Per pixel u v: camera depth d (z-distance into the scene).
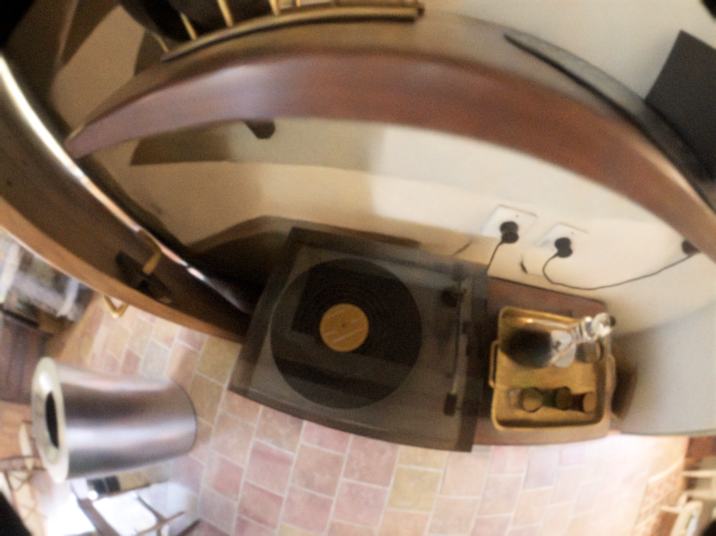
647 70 0.081
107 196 0.600
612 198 0.251
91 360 1.054
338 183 0.410
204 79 0.050
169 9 0.056
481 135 0.054
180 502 0.713
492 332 0.482
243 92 0.055
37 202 0.094
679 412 0.274
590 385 0.398
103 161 0.437
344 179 0.398
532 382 0.421
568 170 0.054
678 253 0.246
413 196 0.397
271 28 0.079
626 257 0.340
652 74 0.080
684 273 0.273
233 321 0.620
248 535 0.681
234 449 0.928
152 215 0.738
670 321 0.462
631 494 0.517
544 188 0.296
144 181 0.517
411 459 0.929
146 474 0.753
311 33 0.057
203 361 1.143
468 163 0.305
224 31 0.077
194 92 0.054
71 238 0.142
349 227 0.534
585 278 0.458
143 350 1.144
